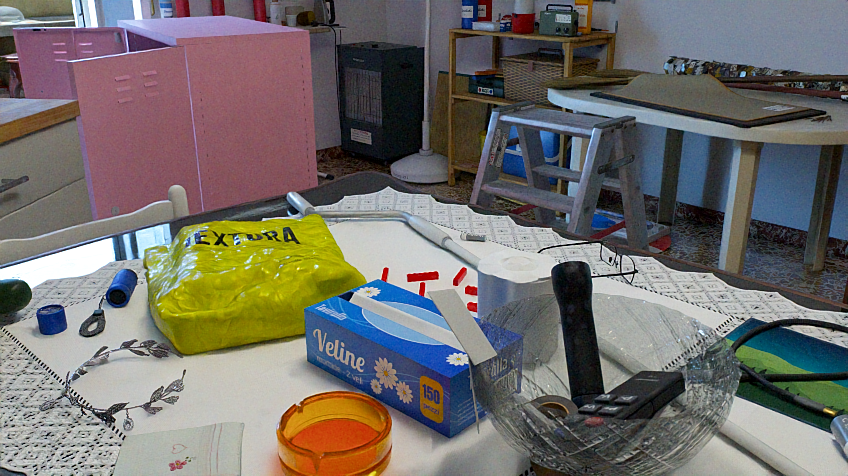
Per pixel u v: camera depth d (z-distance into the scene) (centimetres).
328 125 494.1
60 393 85.6
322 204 150.3
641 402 67.4
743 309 104.9
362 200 152.1
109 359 92.8
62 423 80.0
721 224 372.0
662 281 113.9
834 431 75.5
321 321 87.8
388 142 473.3
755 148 258.8
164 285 101.6
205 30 247.6
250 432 78.4
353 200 152.1
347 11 482.5
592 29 392.0
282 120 249.7
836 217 334.2
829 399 83.6
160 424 79.9
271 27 256.8
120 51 292.3
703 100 290.5
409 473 72.1
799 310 104.3
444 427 77.4
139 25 266.6
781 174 346.6
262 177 251.7
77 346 95.9
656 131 385.9
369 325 85.5
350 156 503.1
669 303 106.9
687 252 342.5
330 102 490.7
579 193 232.2
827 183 308.6
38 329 100.3
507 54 441.4
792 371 89.1
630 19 380.8
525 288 87.4
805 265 327.7
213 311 92.7
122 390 86.1
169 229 137.0
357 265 120.5
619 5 383.2
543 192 248.2
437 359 78.2
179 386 84.2
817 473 71.8
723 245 274.2
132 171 216.0
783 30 330.7
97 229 145.3
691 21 358.8
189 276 98.2
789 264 328.8
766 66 339.5
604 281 114.1
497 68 446.0
